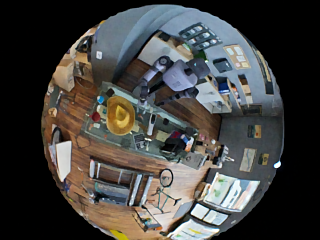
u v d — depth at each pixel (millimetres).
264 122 1951
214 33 770
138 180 1781
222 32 614
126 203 1587
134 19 211
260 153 1825
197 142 1481
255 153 2048
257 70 843
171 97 1328
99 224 818
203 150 1646
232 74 1599
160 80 1247
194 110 2894
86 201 1081
